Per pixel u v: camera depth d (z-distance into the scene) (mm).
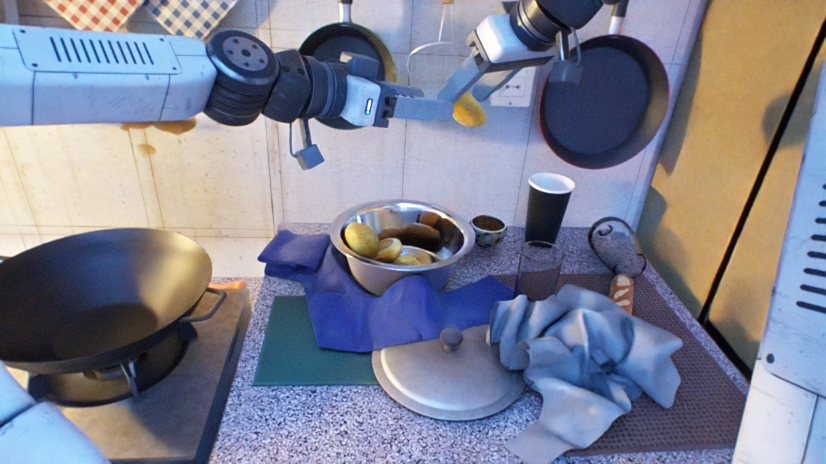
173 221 1147
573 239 1164
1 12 890
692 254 1023
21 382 815
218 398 834
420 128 1078
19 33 435
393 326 847
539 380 733
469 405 728
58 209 1117
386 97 641
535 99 1064
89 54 458
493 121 1081
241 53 542
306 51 963
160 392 811
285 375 776
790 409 226
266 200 1136
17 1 923
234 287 1139
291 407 732
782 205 809
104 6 903
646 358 734
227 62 527
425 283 884
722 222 940
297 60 587
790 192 795
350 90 613
